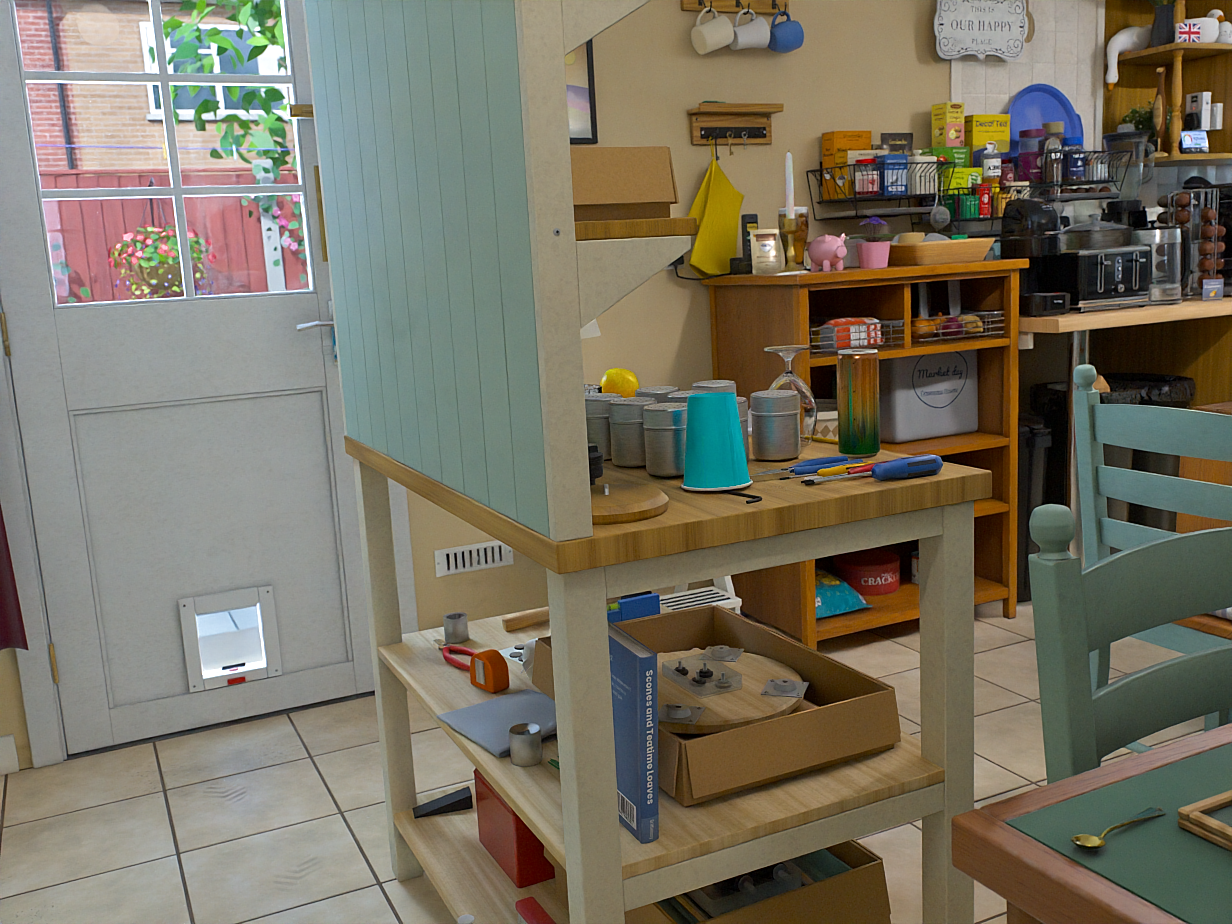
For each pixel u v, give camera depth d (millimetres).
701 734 1622
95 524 2834
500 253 1256
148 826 2491
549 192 1156
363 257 1809
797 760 1489
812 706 1645
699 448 1415
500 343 1292
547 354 1179
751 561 1335
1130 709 1145
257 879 2247
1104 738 1120
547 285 1169
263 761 2789
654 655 1311
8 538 2727
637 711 1327
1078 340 3395
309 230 2950
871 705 1543
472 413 1414
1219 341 3708
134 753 2880
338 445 3053
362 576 3129
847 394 1579
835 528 1381
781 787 1484
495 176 1240
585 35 1151
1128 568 1142
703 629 1975
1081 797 960
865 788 1469
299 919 2100
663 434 1505
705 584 3604
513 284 1232
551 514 1216
